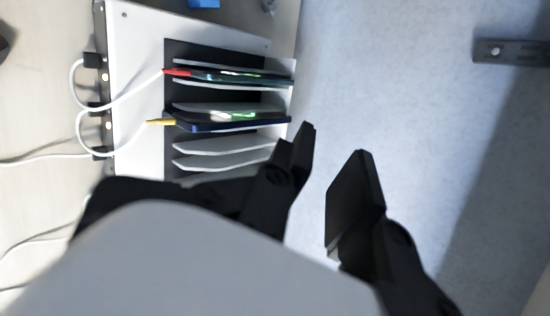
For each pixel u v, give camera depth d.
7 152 0.251
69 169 0.293
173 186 0.069
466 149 0.365
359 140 0.472
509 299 0.355
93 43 0.277
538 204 0.323
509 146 0.334
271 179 0.077
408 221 0.432
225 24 0.388
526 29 0.309
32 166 0.268
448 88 0.370
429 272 0.421
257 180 0.073
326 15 0.484
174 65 0.294
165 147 0.315
